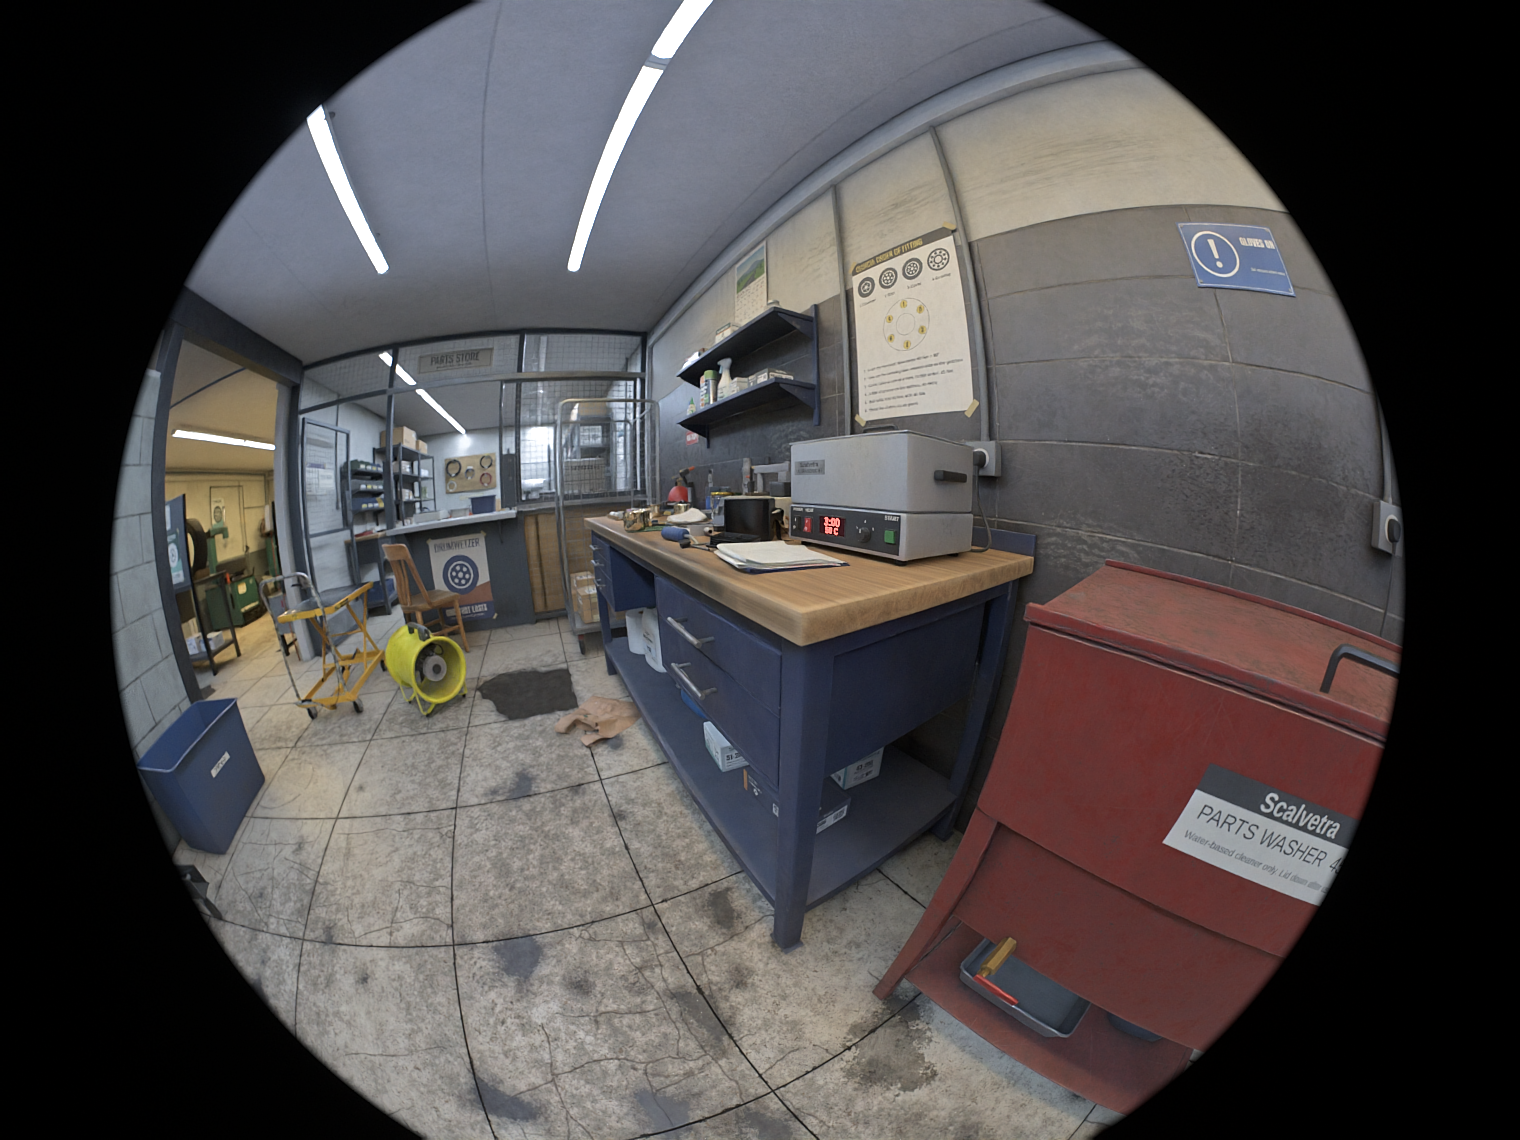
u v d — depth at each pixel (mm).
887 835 831
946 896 385
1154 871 156
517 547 2789
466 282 1458
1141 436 492
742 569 610
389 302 1265
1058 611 276
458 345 2286
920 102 520
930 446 603
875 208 881
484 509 3880
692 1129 188
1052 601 344
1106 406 544
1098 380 542
